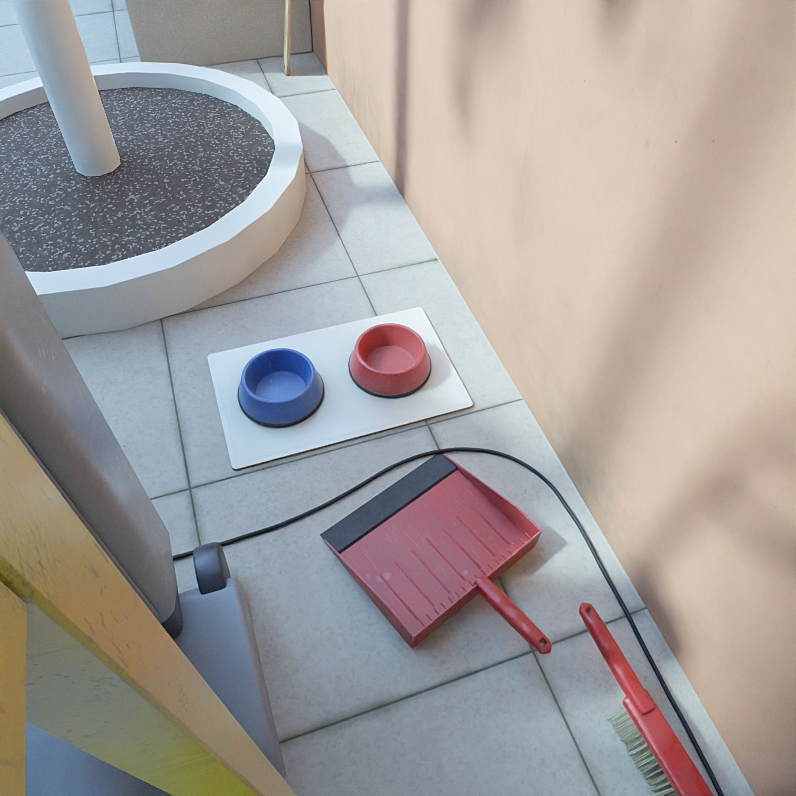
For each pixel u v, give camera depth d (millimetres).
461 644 865
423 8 1115
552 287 934
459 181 1159
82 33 2043
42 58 1171
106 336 1201
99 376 1139
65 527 148
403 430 1084
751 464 636
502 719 807
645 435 802
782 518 613
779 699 674
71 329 1185
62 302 1133
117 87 1662
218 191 1371
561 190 846
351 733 792
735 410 640
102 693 170
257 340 1204
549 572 932
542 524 981
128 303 1175
